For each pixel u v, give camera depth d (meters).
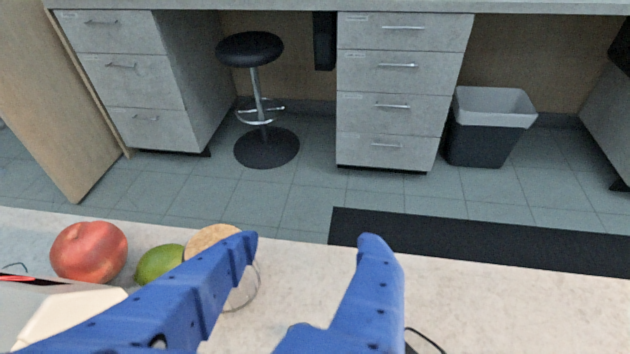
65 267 0.378
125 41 1.498
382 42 1.310
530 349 0.351
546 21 1.717
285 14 1.918
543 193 1.716
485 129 1.670
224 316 0.392
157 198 1.811
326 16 1.420
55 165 1.632
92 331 0.064
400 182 1.818
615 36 1.709
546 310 0.380
